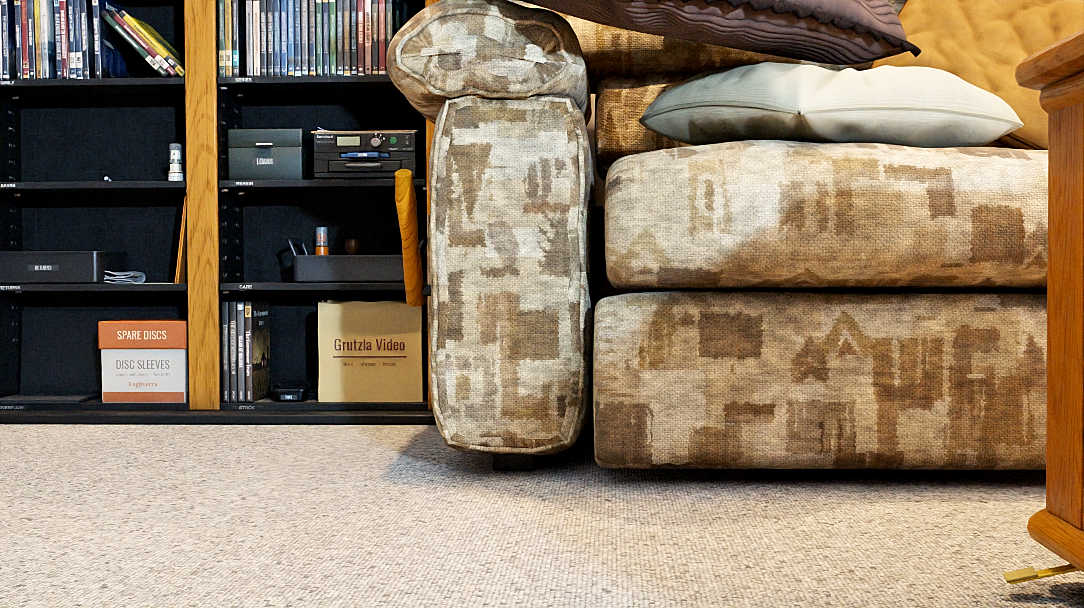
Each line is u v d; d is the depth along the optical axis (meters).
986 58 1.996
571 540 1.374
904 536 1.387
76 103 2.643
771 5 1.655
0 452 2.054
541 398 1.752
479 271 1.746
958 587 1.167
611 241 1.664
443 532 1.419
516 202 1.741
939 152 1.665
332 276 2.460
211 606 1.113
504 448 1.764
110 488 1.713
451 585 1.183
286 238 2.628
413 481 1.758
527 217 1.740
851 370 1.668
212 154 2.454
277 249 2.629
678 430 1.678
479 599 1.132
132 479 1.785
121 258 2.596
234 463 1.927
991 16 2.033
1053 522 1.122
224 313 2.477
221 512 1.541
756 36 1.717
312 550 1.332
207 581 1.202
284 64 2.457
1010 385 1.656
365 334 2.476
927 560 1.274
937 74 1.765
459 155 1.751
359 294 2.623
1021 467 1.671
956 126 1.769
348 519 1.495
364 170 2.452
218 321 2.465
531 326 1.744
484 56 1.711
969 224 1.608
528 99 1.750
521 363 1.748
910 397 1.661
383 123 2.611
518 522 1.472
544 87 1.735
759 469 1.847
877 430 1.662
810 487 1.695
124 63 2.594
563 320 1.751
